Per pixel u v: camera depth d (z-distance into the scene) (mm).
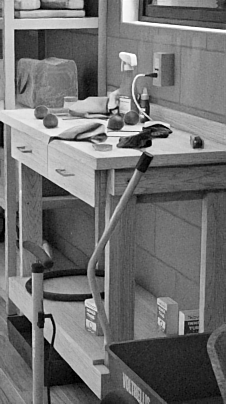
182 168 3182
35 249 3067
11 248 4381
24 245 3170
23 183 4166
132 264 3242
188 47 3551
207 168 3206
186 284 3701
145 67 3934
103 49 4316
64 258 5020
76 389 3645
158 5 3991
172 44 3679
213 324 3373
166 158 3126
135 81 4041
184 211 3675
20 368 3845
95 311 3527
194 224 3601
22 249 4224
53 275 4219
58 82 4356
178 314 3765
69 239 5001
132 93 3685
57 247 5202
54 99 4361
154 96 3868
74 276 4252
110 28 4268
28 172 4163
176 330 3555
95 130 3382
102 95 4357
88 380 3371
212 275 3334
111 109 3933
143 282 4102
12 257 4391
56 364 3652
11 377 3758
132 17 4161
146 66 3924
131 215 3206
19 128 3872
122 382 2797
